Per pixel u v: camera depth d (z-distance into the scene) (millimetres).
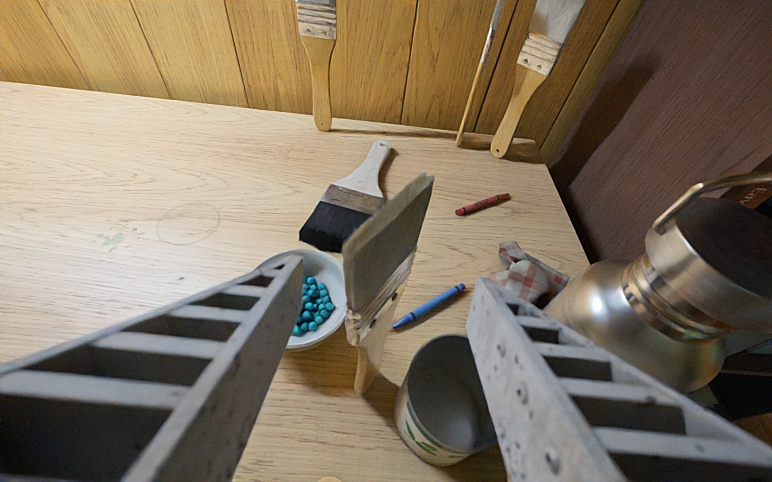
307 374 285
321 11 399
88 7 473
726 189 310
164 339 56
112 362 54
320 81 465
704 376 149
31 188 390
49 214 368
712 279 119
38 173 407
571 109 562
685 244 126
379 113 581
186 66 531
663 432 59
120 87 563
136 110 513
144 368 55
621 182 443
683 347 147
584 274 184
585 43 484
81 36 503
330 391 278
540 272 341
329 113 501
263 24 481
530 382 62
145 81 553
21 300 303
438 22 471
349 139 518
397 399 267
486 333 87
